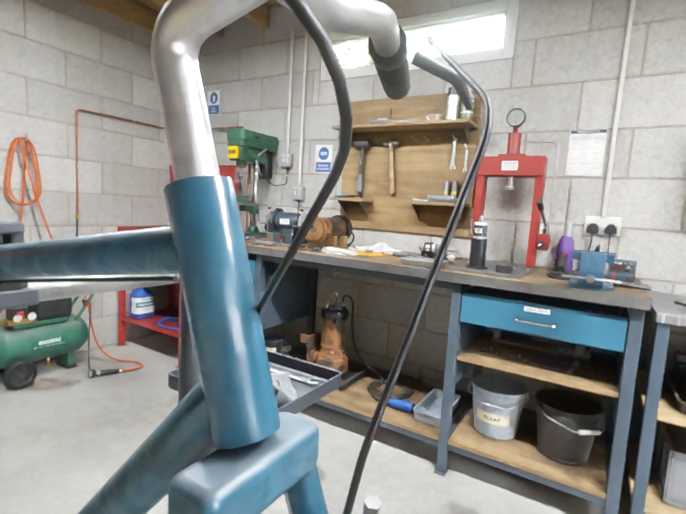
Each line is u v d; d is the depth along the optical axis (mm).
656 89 1899
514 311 1703
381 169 2588
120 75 3097
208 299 221
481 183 2102
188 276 225
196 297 223
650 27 1898
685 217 1874
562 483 1649
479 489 1805
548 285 1602
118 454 1893
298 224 2533
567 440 1724
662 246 1921
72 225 2933
